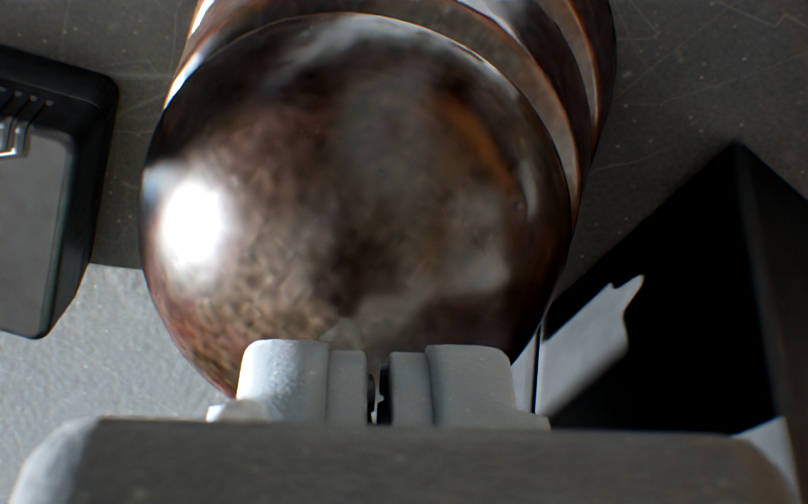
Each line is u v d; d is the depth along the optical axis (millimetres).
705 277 218
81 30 249
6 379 288
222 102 175
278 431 60
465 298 172
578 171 199
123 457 57
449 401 117
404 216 167
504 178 174
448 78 175
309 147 168
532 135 181
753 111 242
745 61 238
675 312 219
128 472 56
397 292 168
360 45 175
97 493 55
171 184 177
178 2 245
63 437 59
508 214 174
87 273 274
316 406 116
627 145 248
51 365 285
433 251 168
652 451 60
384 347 171
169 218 176
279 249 167
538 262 180
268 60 176
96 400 288
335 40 176
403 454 59
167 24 247
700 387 198
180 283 176
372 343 170
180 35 248
